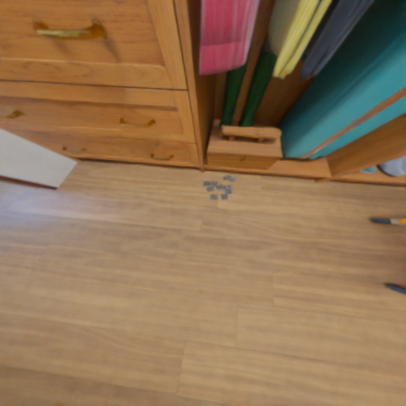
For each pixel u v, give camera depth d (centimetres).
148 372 40.1
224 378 39.5
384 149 42.4
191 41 19.2
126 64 22.7
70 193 67.1
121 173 72.4
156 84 25.6
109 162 75.8
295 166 62.7
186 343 42.9
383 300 47.6
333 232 58.2
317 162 63.7
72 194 66.8
